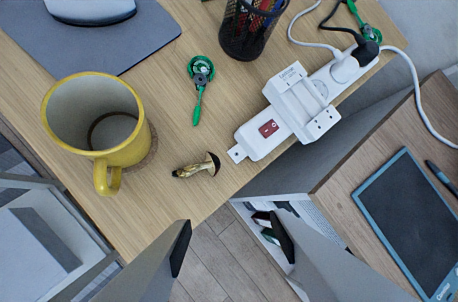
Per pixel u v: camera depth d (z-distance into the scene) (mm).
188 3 352
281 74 287
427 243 376
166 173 292
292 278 959
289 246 72
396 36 471
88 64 289
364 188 365
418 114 443
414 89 472
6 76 266
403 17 497
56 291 699
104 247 766
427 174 417
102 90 224
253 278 1015
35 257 622
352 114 716
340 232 355
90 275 559
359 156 384
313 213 589
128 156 228
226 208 1045
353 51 371
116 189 234
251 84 354
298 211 578
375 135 403
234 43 357
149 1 330
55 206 739
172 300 911
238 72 352
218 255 994
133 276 59
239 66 355
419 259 365
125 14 306
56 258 640
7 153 859
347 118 715
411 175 398
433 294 359
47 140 264
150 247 75
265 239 996
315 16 421
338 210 351
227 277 986
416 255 365
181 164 300
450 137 453
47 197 739
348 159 377
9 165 853
